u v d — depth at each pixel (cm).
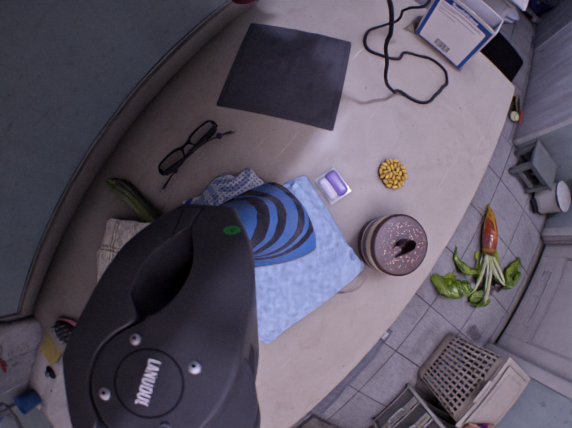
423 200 41.4
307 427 117.9
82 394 5.4
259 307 37.5
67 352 6.3
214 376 6.8
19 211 29.5
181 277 13.0
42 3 13.4
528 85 132.0
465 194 41.3
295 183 37.9
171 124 43.3
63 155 33.7
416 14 44.1
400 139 42.2
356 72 43.2
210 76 43.7
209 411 5.9
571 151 86.2
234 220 13.1
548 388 57.2
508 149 129.5
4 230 27.4
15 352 38.2
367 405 121.9
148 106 43.7
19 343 39.6
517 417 62.5
